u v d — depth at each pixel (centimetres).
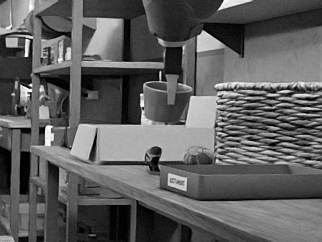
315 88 160.7
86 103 509.5
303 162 163.0
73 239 309.1
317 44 221.7
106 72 371.4
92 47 495.8
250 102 174.9
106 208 455.1
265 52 254.1
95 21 484.4
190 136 199.9
